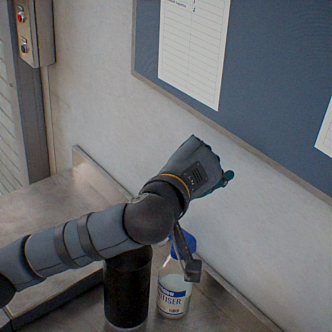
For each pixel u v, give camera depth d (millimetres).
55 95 1443
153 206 561
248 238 950
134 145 1174
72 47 1252
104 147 1305
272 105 749
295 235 842
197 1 796
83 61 1231
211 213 1020
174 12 851
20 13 1255
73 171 1464
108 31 1089
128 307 982
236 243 987
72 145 1471
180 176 639
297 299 896
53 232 610
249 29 731
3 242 1126
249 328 1021
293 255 863
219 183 741
